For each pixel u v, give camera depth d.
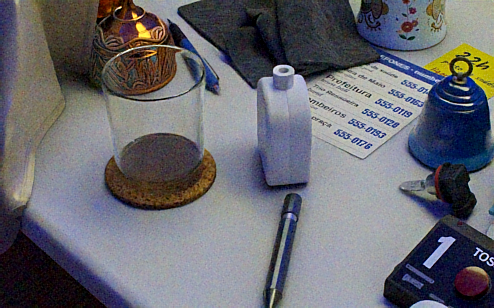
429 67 0.993
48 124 0.923
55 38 0.962
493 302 0.708
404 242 0.799
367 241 0.801
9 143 0.839
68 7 0.941
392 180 0.859
